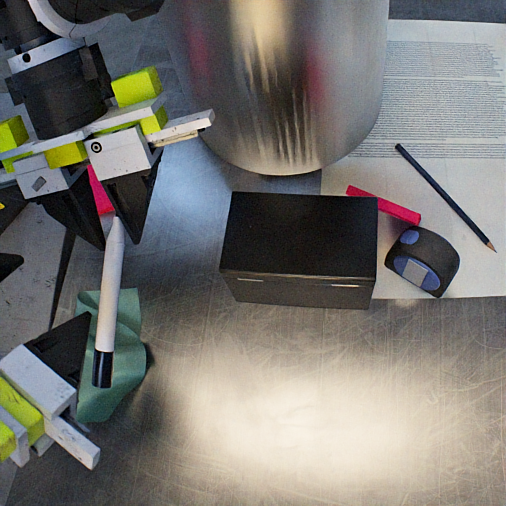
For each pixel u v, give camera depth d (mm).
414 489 357
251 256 430
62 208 354
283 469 384
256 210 457
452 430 383
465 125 592
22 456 205
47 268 606
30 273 603
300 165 567
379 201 468
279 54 426
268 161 562
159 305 502
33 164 339
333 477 374
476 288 466
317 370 441
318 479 374
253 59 432
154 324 489
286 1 381
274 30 404
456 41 681
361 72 490
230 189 581
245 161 577
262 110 489
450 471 361
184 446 406
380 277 492
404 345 444
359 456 383
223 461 394
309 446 395
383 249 510
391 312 467
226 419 420
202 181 592
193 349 469
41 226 647
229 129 535
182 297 505
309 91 470
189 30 432
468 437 377
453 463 365
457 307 458
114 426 422
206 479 384
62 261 617
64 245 629
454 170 556
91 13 278
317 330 467
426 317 458
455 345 434
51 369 232
